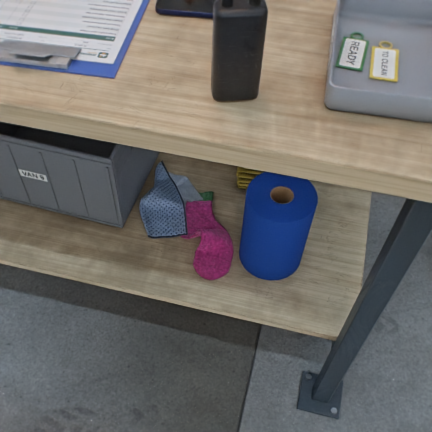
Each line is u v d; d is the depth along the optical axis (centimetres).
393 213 158.7
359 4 73.3
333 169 59.1
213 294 112.2
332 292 112.5
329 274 115.1
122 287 113.3
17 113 65.1
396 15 73.5
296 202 100.4
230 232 121.7
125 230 122.1
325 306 110.5
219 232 118.5
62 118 63.8
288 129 61.4
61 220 123.8
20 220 123.8
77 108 63.6
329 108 63.2
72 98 64.7
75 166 108.3
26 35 71.6
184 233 120.6
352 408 124.5
